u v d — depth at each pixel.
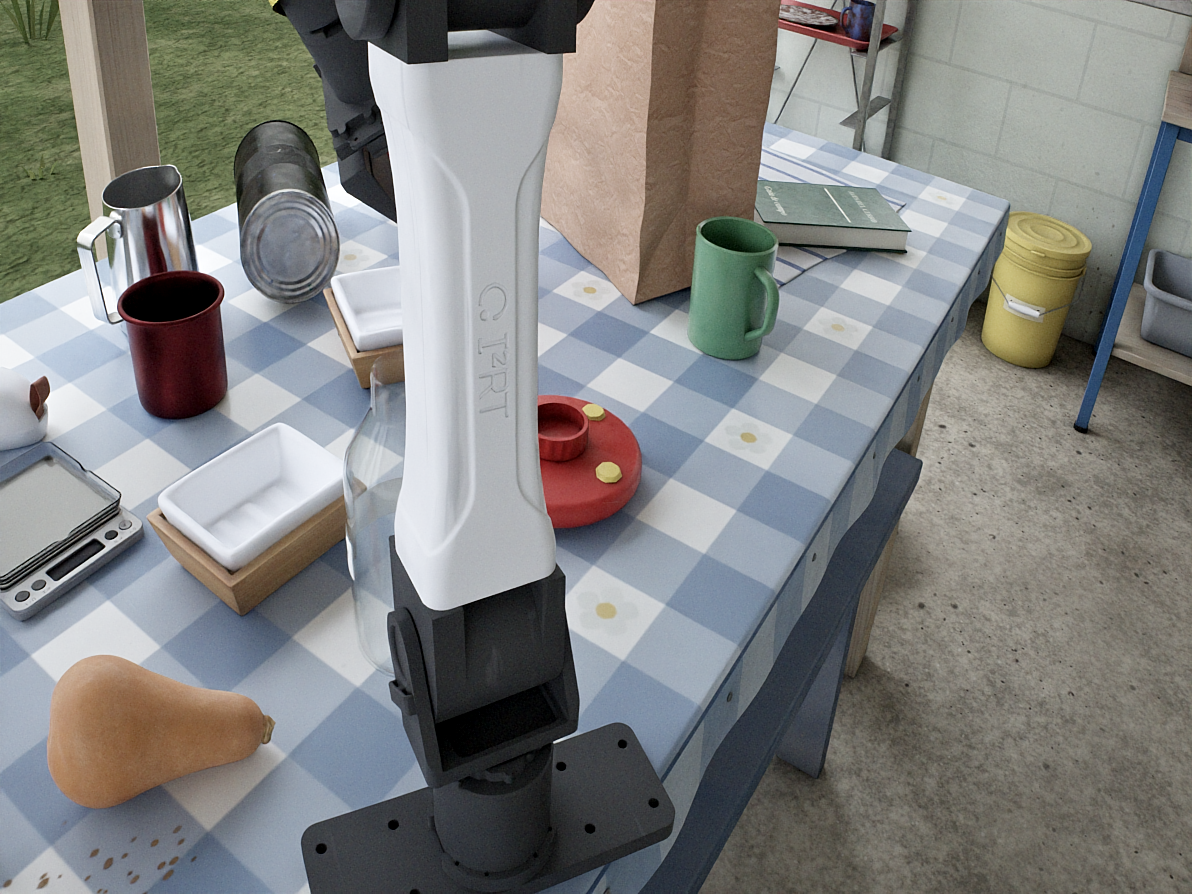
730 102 0.959
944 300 1.090
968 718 1.653
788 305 1.036
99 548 0.630
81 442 0.730
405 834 0.487
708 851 0.880
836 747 1.582
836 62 3.008
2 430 0.696
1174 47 2.466
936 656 1.769
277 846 0.483
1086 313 2.849
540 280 1.025
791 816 1.467
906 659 1.756
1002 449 2.355
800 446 0.825
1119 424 2.512
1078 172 2.721
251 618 0.607
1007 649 1.798
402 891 0.461
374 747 0.541
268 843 0.484
